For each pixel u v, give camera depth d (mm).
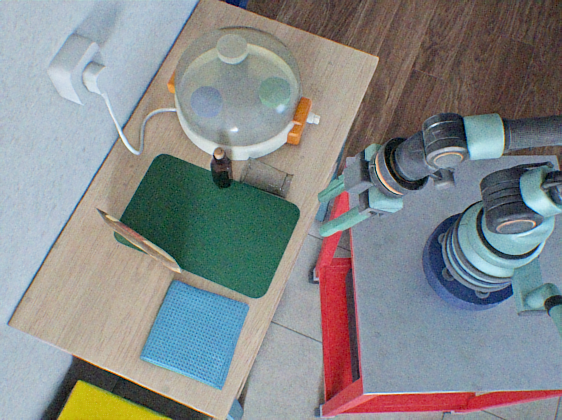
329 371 1637
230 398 976
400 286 1057
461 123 621
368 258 1075
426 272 1054
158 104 1182
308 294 1928
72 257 1057
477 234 895
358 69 1230
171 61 1221
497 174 785
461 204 1121
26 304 1023
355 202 1115
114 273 1049
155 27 1138
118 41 1021
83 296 1032
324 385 1645
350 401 1152
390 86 2242
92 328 1011
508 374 1005
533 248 888
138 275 1049
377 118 2187
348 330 1667
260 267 1059
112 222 1022
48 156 946
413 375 999
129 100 1150
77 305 1025
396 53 2300
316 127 1175
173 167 1127
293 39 1253
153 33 1140
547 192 744
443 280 1016
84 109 998
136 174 1123
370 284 1056
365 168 697
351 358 1619
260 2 2370
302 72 1222
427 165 638
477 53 2313
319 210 1942
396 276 1064
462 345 1021
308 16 2352
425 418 1796
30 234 984
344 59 1238
